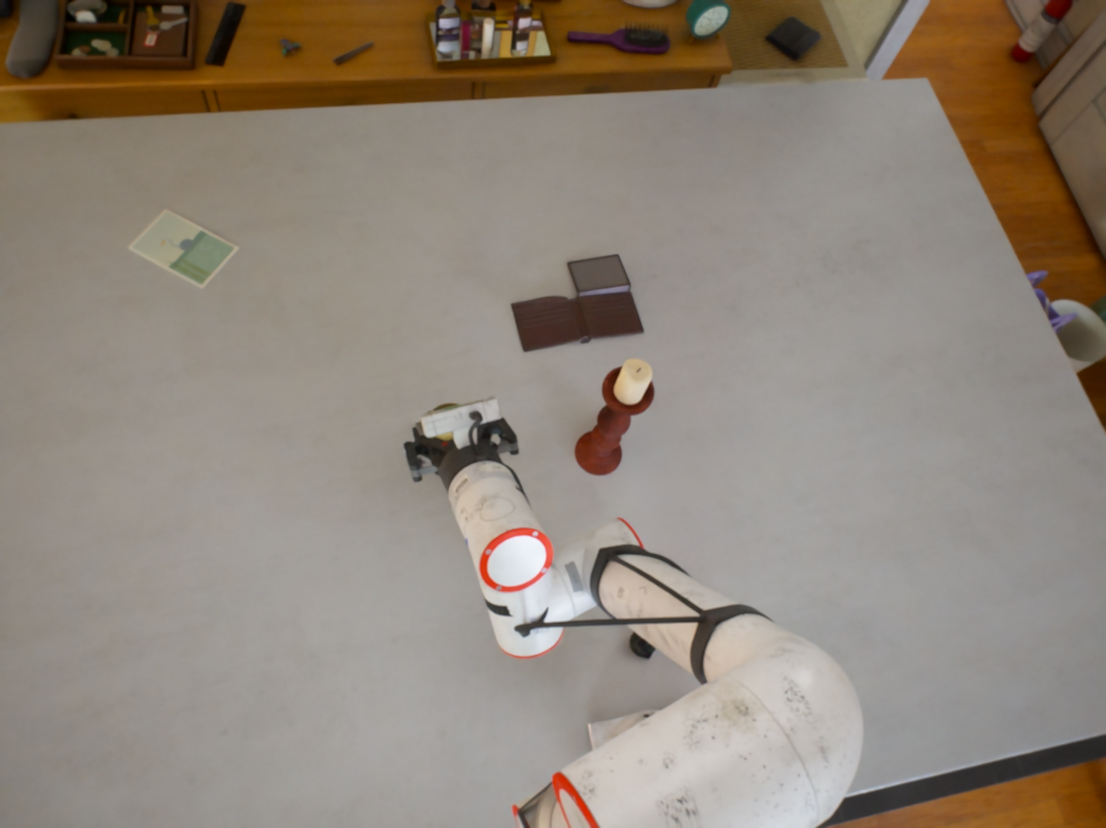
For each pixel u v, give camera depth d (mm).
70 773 1055
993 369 1517
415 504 1264
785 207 1614
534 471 1312
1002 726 1241
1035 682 1277
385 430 1308
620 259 1498
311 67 1675
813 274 1553
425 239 1470
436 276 1440
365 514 1247
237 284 1381
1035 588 1344
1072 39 3128
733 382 1431
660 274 1506
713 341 1461
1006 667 1281
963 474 1415
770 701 575
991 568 1348
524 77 1757
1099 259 2863
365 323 1383
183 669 1123
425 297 1420
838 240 1596
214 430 1270
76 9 1638
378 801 1088
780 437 1398
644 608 811
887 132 1738
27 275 1337
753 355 1459
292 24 1717
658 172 1608
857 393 1455
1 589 1135
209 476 1239
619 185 1581
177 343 1322
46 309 1317
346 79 1680
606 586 888
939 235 1637
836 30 2241
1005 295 1595
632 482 1327
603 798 536
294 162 1502
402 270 1436
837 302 1533
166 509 1210
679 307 1481
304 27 1718
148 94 1641
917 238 1626
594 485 1316
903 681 1250
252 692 1123
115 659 1117
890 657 1263
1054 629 1318
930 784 1195
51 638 1118
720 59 1844
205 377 1304
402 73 1701
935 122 1770
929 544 1351
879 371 1481
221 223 1427
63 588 1146
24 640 1112
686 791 536
